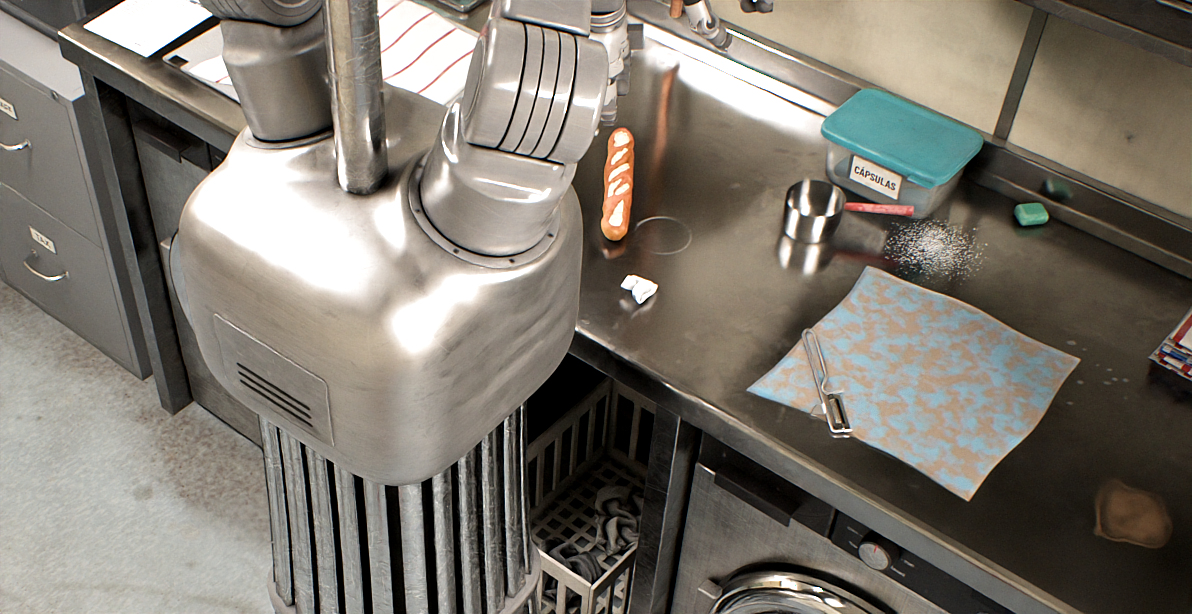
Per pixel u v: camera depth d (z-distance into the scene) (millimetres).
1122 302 1945
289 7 1447
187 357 3020
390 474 1546
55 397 3171
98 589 2835
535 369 1605
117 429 3106
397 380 1434
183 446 3070
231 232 1475
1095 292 1958
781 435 1808
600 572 2797
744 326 1934
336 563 1834
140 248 2782
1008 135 2073
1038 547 1687
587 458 2956
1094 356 1882
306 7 1460
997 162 2083
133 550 2895
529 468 3006
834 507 1794
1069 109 1985
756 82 2279
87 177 2781
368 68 1368
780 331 1926
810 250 2027
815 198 2068
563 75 1271
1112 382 1851
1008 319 1929
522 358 1565
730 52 2293
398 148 1522
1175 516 1711
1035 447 1785
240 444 3069
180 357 3041
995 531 1703
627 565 2574
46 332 3303
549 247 1462
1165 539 1690
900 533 1739
